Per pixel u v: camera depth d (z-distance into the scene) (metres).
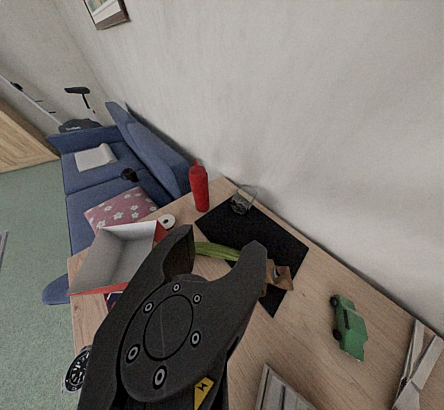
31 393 0.613
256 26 0.230
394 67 0.154
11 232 1.131
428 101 0.150
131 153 1.378
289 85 0.239
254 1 0.215
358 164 0.225
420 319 0.281
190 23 0.323
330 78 0.197
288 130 0.282
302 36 0.196
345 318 0.239
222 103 0.380
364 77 0.174
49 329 0.755
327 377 0.209
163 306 0.064
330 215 0.311
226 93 0.351
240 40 0.260
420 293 0.256
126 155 1.341
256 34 0.236
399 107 0.166
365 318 0.263
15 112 1.606
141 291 0.070
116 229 0.280
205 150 0.602
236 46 0.272
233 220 0.404
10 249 1.037
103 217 0.711
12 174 1.637
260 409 0.178
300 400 0.172
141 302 0.066
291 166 0.320
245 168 0.455
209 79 0.370
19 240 1.089
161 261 0.089
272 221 0.411
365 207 0.250
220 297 0.069
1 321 0.765
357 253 0.310
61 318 0.789
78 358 0.170
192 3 0.293
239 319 0.061
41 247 1.062
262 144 0.350
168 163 0.598
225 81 0.334
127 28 0.555
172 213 0.413
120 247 0.313
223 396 0.053
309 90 0.222
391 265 0.269
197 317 0.061
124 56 0.734
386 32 0.147
